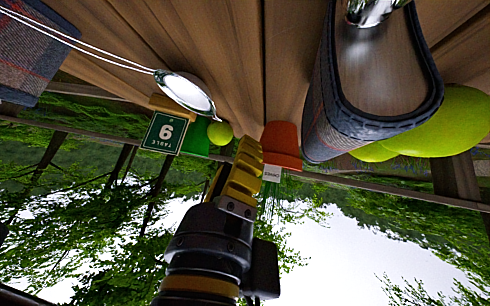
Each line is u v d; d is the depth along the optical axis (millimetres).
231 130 309
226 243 57
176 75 129
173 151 240
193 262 53
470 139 90
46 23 108
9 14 86
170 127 246
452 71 98
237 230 69
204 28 102
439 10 68
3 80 95
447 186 597
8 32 94
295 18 84
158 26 107
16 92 100
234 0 81
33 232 6111
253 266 69
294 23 87
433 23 74
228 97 201
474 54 85
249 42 106
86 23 118
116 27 116
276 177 208
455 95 90
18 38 98
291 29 91
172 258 59
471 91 88
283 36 96
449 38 81
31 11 101
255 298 67
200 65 143
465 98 87
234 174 78
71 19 116
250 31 97
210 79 164
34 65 106
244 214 69
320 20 82
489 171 2650
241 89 173
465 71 96
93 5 100
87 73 211
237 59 125
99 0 96
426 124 98
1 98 95
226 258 57
